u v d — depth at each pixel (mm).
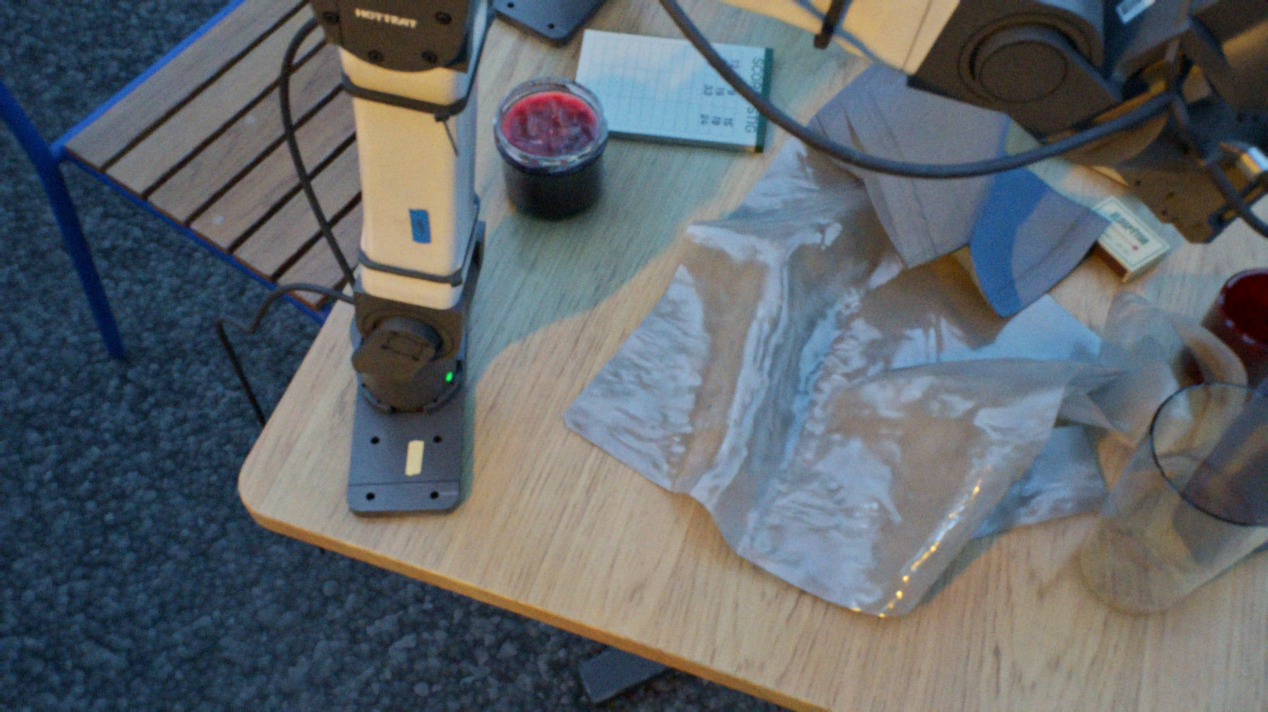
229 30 1435
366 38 540
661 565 811
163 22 2069
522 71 1026
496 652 1545
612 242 940
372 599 1578
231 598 1577
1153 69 523
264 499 831
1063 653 786
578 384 878
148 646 1546
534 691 1522
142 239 1852
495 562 810
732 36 1048
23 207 1877
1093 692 774
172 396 1721
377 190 663
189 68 1405
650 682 1511
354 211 1310
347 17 532
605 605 797
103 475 1660
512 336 897
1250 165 599
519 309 909
